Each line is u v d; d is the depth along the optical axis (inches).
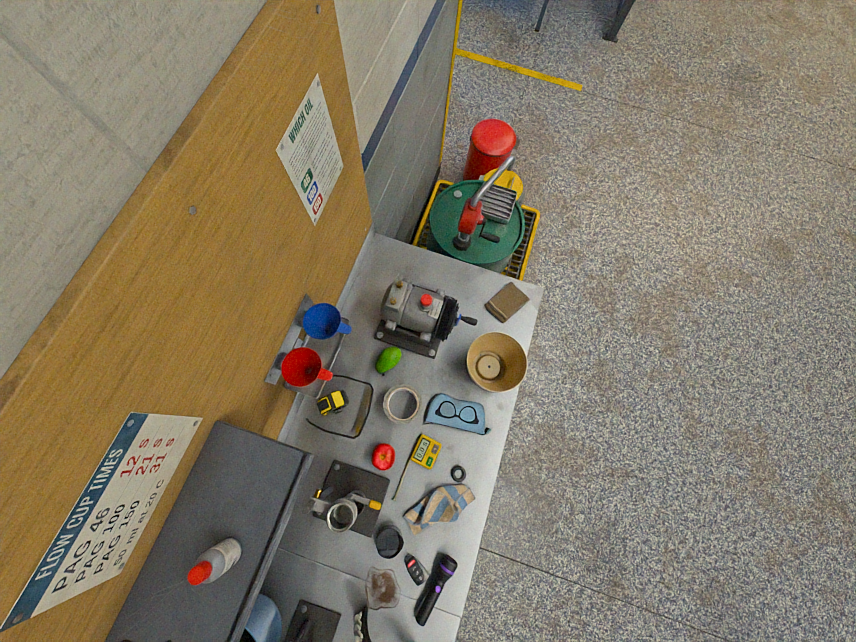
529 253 79.32
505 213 55.64
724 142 97.88
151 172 13.51
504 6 109.95
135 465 17.04
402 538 33.96
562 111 98.56
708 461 72.73
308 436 37.49
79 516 14.85
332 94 23.68
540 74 102.25
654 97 101.63
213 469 21.95
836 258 88.47
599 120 98.20
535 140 95.15
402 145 49.05
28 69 9.81
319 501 29.38
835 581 67.39
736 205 91.85
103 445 14.88
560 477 70.51
